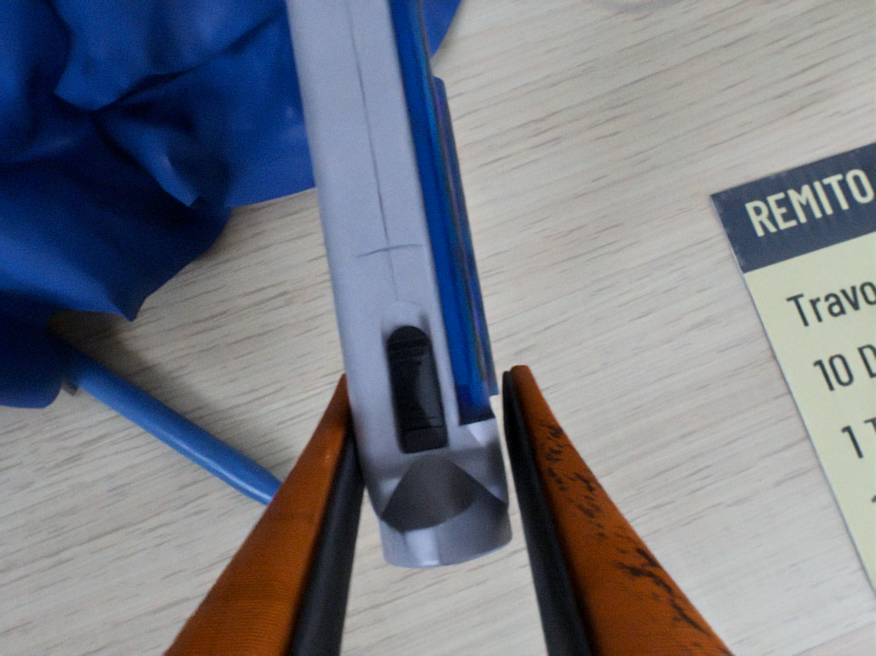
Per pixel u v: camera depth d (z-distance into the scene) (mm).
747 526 207
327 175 90
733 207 224
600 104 235
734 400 214
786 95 232
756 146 229
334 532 72
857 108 230
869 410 210
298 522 71
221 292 230
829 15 236
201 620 58
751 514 207
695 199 227
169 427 212
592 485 75
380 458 87
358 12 91
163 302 230
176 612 211
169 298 230
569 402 217
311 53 91
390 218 89
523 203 230
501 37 242
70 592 214
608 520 68
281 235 232
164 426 212
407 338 87
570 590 60
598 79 237
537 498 75
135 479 219
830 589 202
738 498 209
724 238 224
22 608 214
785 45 235
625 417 215
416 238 89
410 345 86
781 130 230
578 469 78
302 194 235
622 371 218
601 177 230
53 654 211
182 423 213
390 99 90
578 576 62
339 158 90
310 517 72
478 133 235
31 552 217
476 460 87
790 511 207
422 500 87
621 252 225
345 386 105
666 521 208
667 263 223
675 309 220
